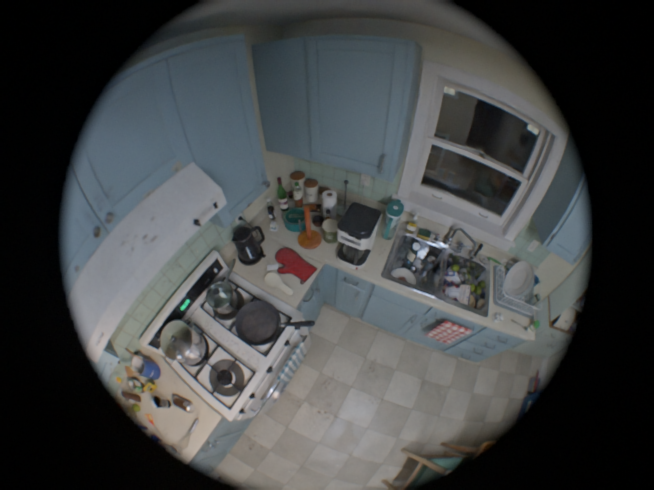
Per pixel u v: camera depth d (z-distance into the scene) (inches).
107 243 15.49
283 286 48.58
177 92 17.21
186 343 32.13
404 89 28.73
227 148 29.09
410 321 57.36
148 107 15.01
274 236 59.40
